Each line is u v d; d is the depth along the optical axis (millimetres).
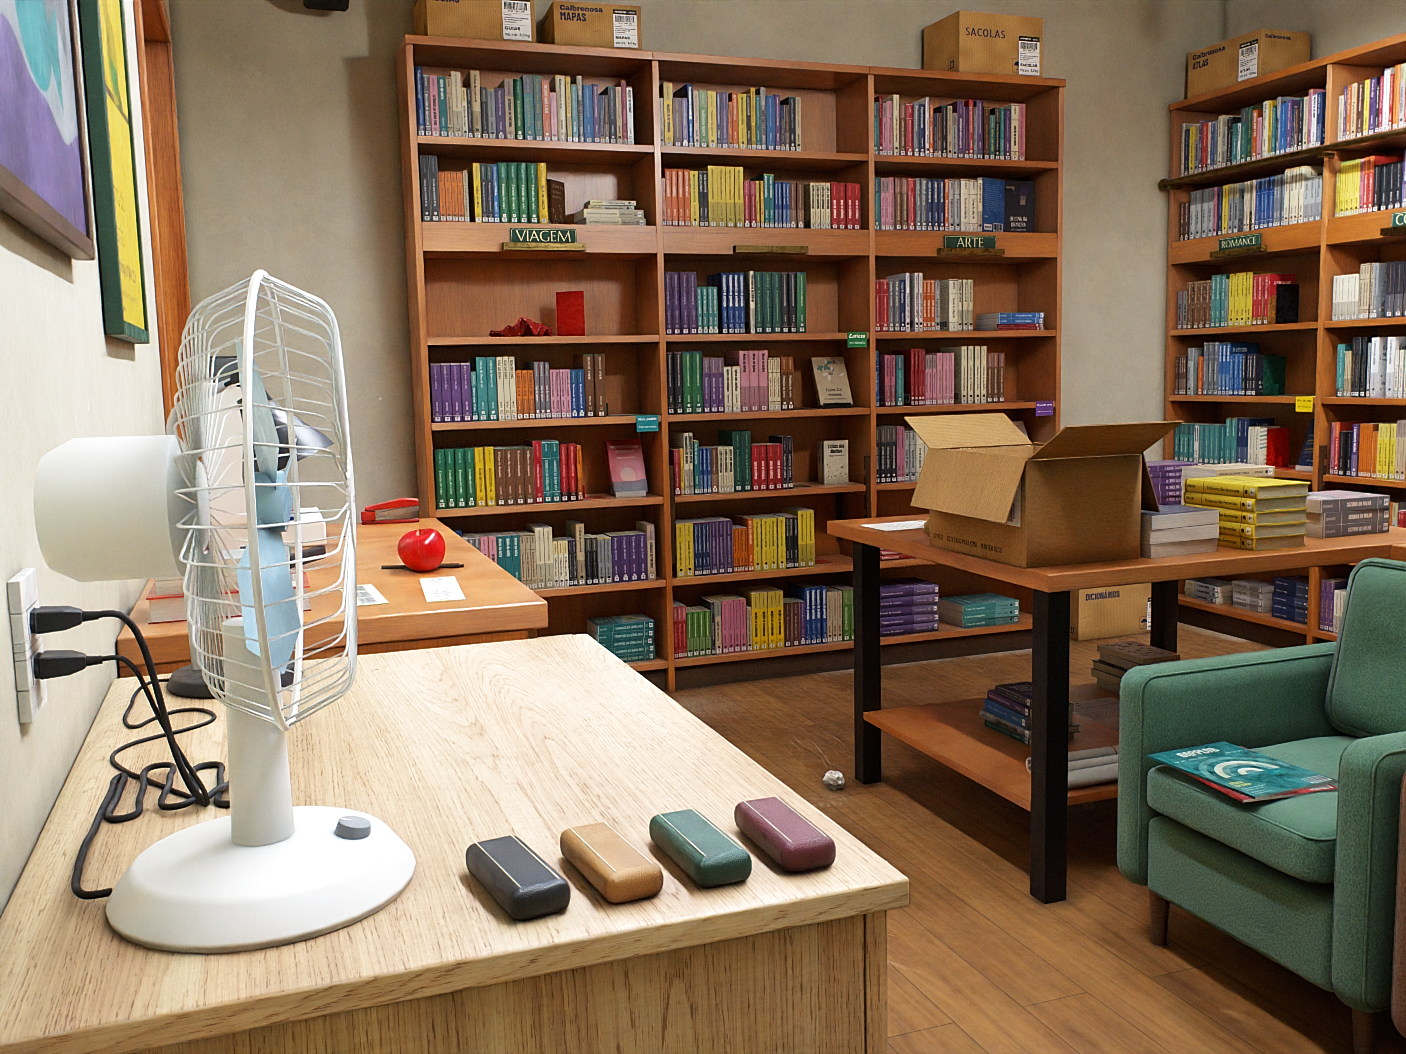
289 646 870
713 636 4854
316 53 4386
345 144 4451
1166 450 5797
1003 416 3300
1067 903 2830
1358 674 2565
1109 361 5671
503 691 1460
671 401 4697
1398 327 4913
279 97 4360
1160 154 5646
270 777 885
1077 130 5483
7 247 1073
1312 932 2154
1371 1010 2057
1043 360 5305
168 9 4148
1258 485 2901
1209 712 2574
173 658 1649
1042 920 2746
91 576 835
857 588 3624
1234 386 5415
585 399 4584
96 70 1693
